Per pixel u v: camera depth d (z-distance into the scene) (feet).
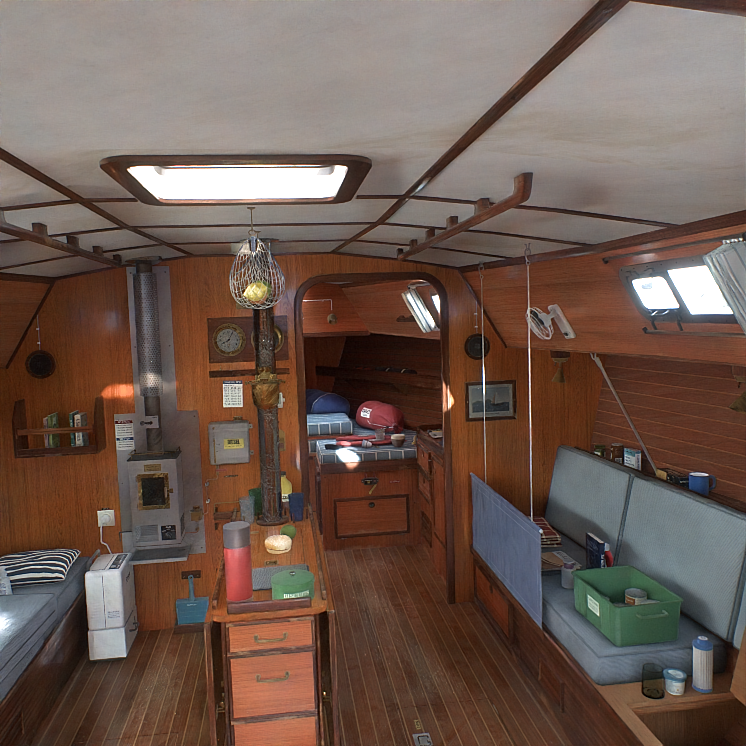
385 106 3.625
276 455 9.870
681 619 8.502
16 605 8.629
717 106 3.475
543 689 9.291
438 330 14.048
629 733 6.849
